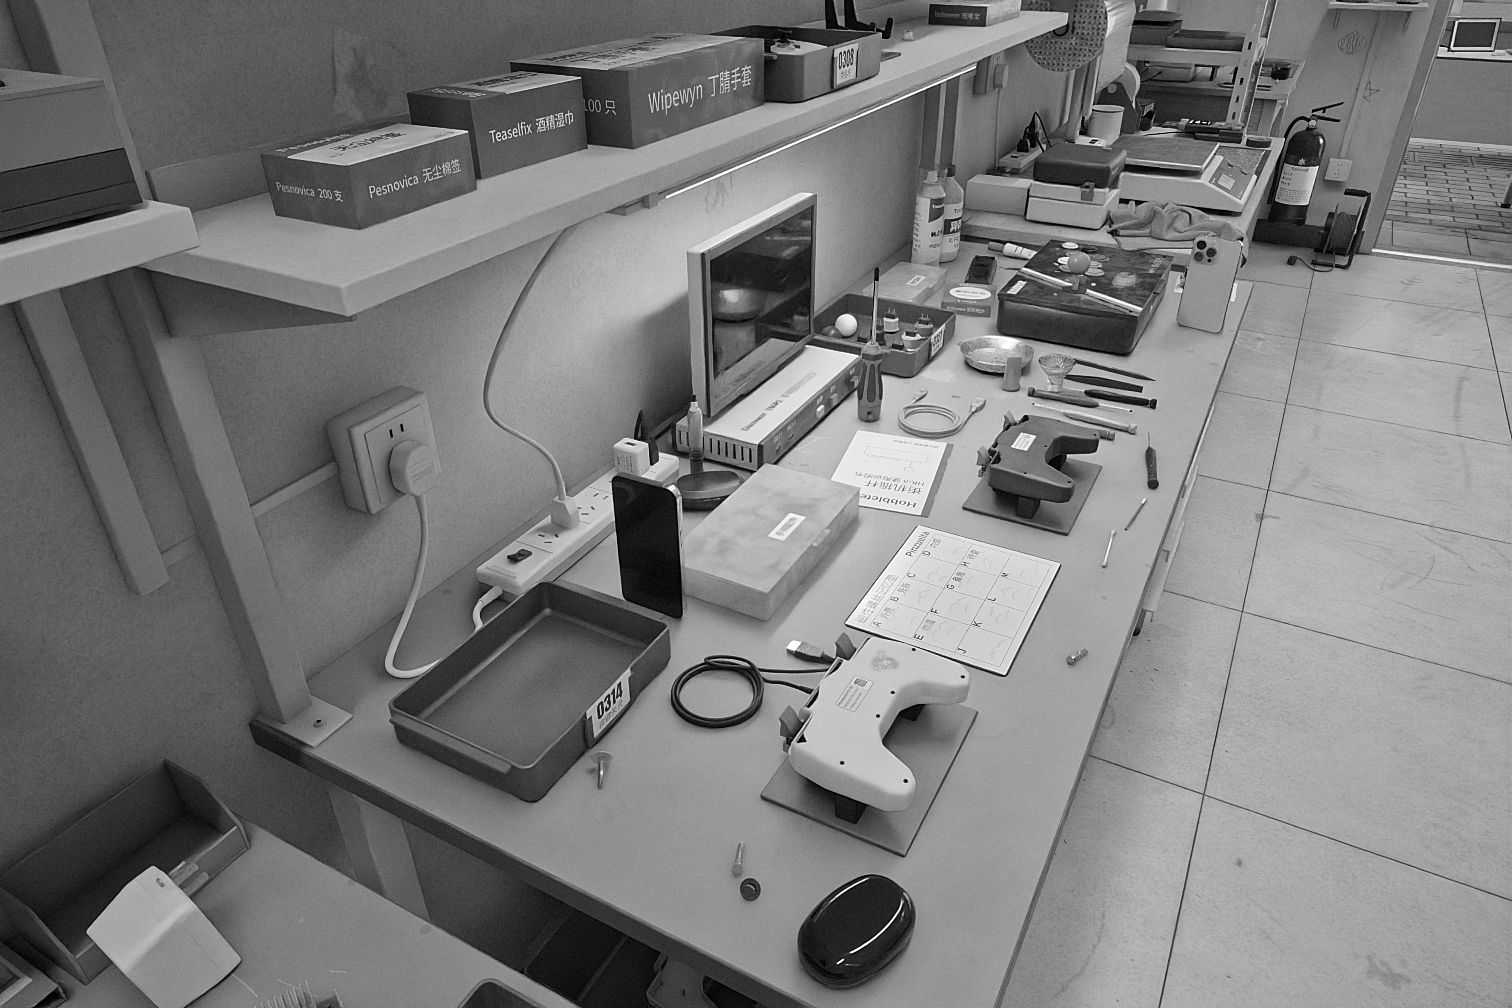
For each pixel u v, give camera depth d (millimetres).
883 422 1314
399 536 966
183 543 760
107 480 687
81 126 407
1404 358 3426
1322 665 2070
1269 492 2667
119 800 739
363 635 956
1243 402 3137
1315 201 4404
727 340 1188
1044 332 1530
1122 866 1645
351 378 868
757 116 928
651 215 1207
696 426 1150
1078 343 1512
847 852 725
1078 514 1113
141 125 663
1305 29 4136
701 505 1116
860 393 1294
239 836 755
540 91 749
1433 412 3070
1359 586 2304
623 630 925
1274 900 1588
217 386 757
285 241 599
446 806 764
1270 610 2229
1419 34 3967
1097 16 2069
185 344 677
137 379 702
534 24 957
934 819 750
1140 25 3217
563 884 705
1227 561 2393
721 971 656
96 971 676
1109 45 2136
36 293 395
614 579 1016
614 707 830
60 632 698
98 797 754
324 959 687
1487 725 1918
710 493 1115
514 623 927
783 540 1010
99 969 677
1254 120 3543
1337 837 1693
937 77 1303
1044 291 1544
